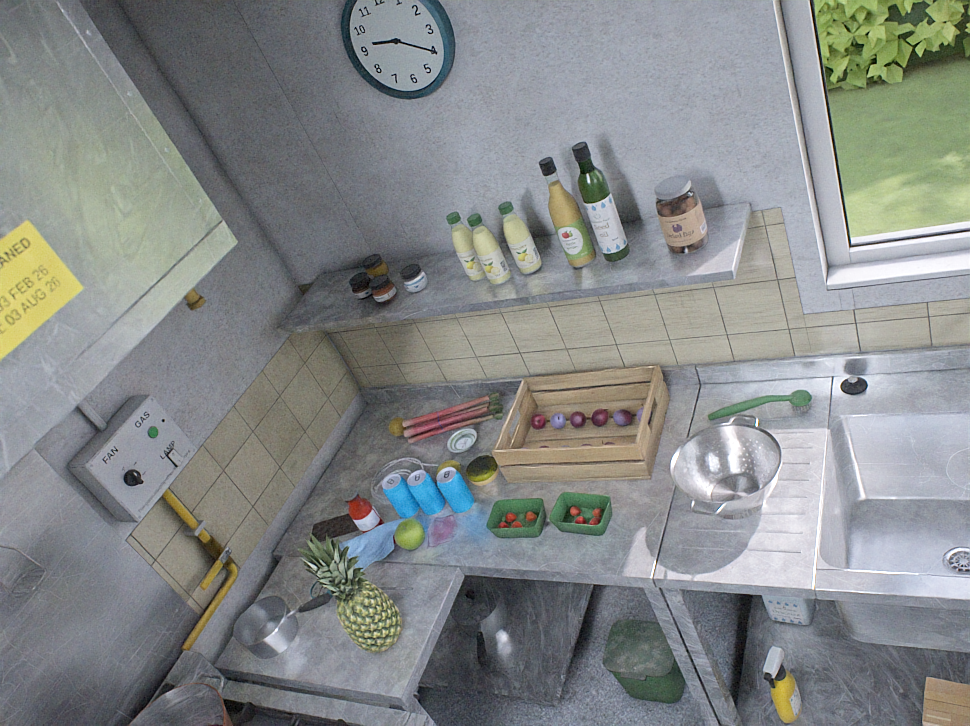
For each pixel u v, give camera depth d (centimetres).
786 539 172.5
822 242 189.5
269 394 239.6
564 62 175.2
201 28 201.8
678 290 204.1
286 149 218.0
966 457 187.0
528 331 231.4
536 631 266.1
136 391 201.9
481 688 257.6
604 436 218.1
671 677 241.4
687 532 183.9
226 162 228.7
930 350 189.5
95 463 183.2
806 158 176.8
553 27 170.9
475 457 233.7
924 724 196.4
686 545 181.1
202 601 214.4
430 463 239.7
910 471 195.2
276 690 200.1
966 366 188.6
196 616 212.4
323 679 192.4
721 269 165.1
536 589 279.4
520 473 215.2
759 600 247.0
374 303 215.2
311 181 222.5
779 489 183.2
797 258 187.1
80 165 92.8
